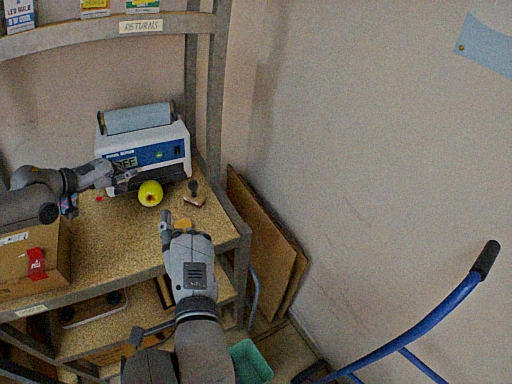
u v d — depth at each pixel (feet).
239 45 2.723
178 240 1.110
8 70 1.268
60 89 1.763
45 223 0.971
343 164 2.264
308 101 2.436
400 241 1.914
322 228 2.758
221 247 2.010
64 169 1.264
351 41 1.811
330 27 1.934
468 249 1.422
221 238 2.010
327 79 2.147
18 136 1.652
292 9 2.238
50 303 1.178
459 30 1.127
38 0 1.131
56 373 1.846
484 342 1.336
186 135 2.178
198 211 2.191
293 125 2.739
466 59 1.159
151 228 1.918
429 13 1.237
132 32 1.245
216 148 2.255
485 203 1.278
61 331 1.756
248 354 3.267
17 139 1.657
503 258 1.209
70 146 2.149
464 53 1.151
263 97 3.109
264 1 2.510
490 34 0.983
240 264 2.373
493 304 1.280
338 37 1.902
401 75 1.559
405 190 1.779
